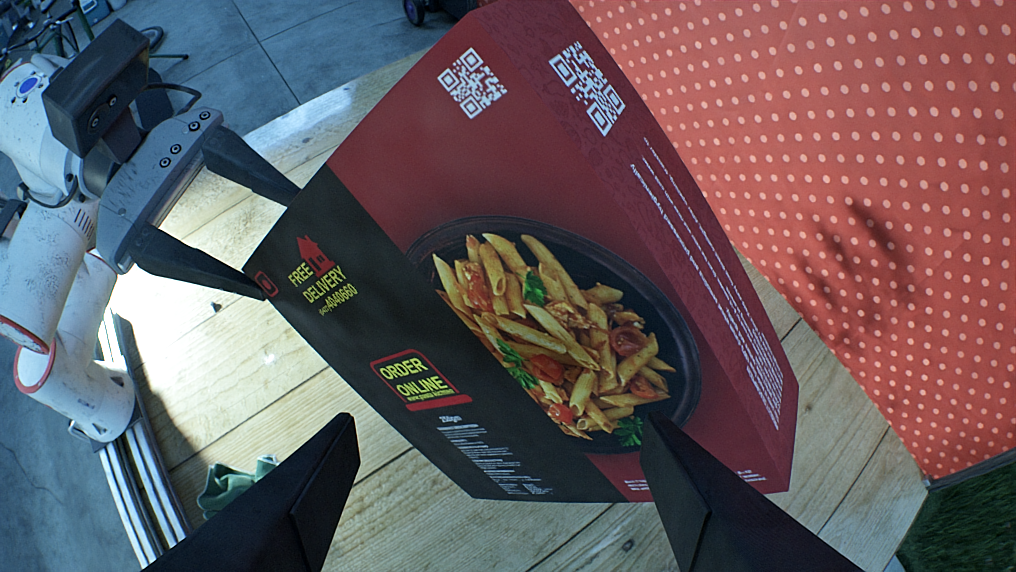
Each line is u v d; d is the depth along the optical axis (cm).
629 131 14.9
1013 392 43.8
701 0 66.4
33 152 22.3
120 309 83.4
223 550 7.1
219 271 25.4
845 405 76.1
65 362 53.7
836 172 63.3
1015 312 40.9
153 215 25.7
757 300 19.2
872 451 71.3
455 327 19.9
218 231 92.9
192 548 6.9
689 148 89.2
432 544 66.2
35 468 127.1
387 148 15.3
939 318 55.6
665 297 14.2
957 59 35.4
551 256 15.2
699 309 14.7
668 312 14.5
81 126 18.1
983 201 41.1
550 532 67.4
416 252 18.0
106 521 122.9
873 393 75.2
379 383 26.6
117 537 120.8
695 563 9.0
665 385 16.6
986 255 43.6
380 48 243.5
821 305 79.2
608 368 17.4
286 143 105.1
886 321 66.5
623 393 17.9
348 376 28.0
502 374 20.6
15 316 24.6
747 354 16.8
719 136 81.0
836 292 74.5
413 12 248.0
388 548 65.6
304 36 253.3
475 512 68.8
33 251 26.9
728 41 67.3
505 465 26.3
